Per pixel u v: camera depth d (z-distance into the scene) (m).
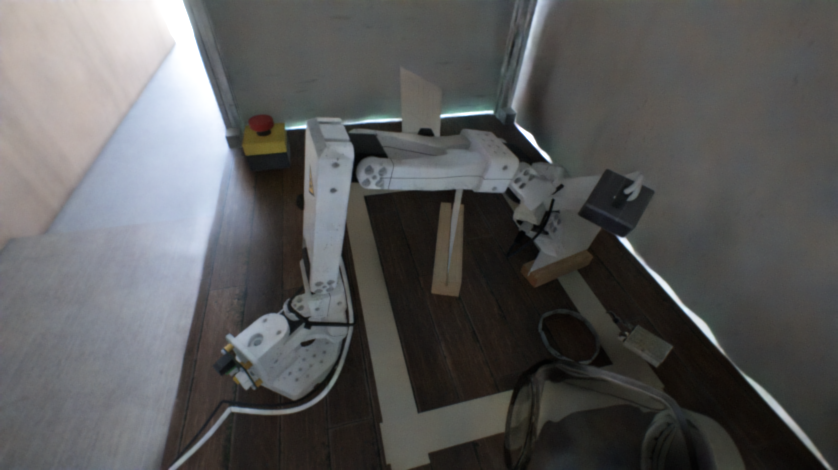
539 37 0.679
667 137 0.463
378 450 0.334
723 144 0.390
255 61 0.646
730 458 0.254
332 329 0.364
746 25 0.361
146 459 1.060
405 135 0.290
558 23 0.632
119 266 1.561
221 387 0.368
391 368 0.390
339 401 0.363
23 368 1.232
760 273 0.381
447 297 0.460
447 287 0.451
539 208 0.357
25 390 1.181
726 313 0.421
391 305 0.448
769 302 0.371
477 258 0.511
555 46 0.652
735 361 0.409
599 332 0.433
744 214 0.386
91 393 1.184
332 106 0.738
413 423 0.351
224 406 0.355
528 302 0.460
